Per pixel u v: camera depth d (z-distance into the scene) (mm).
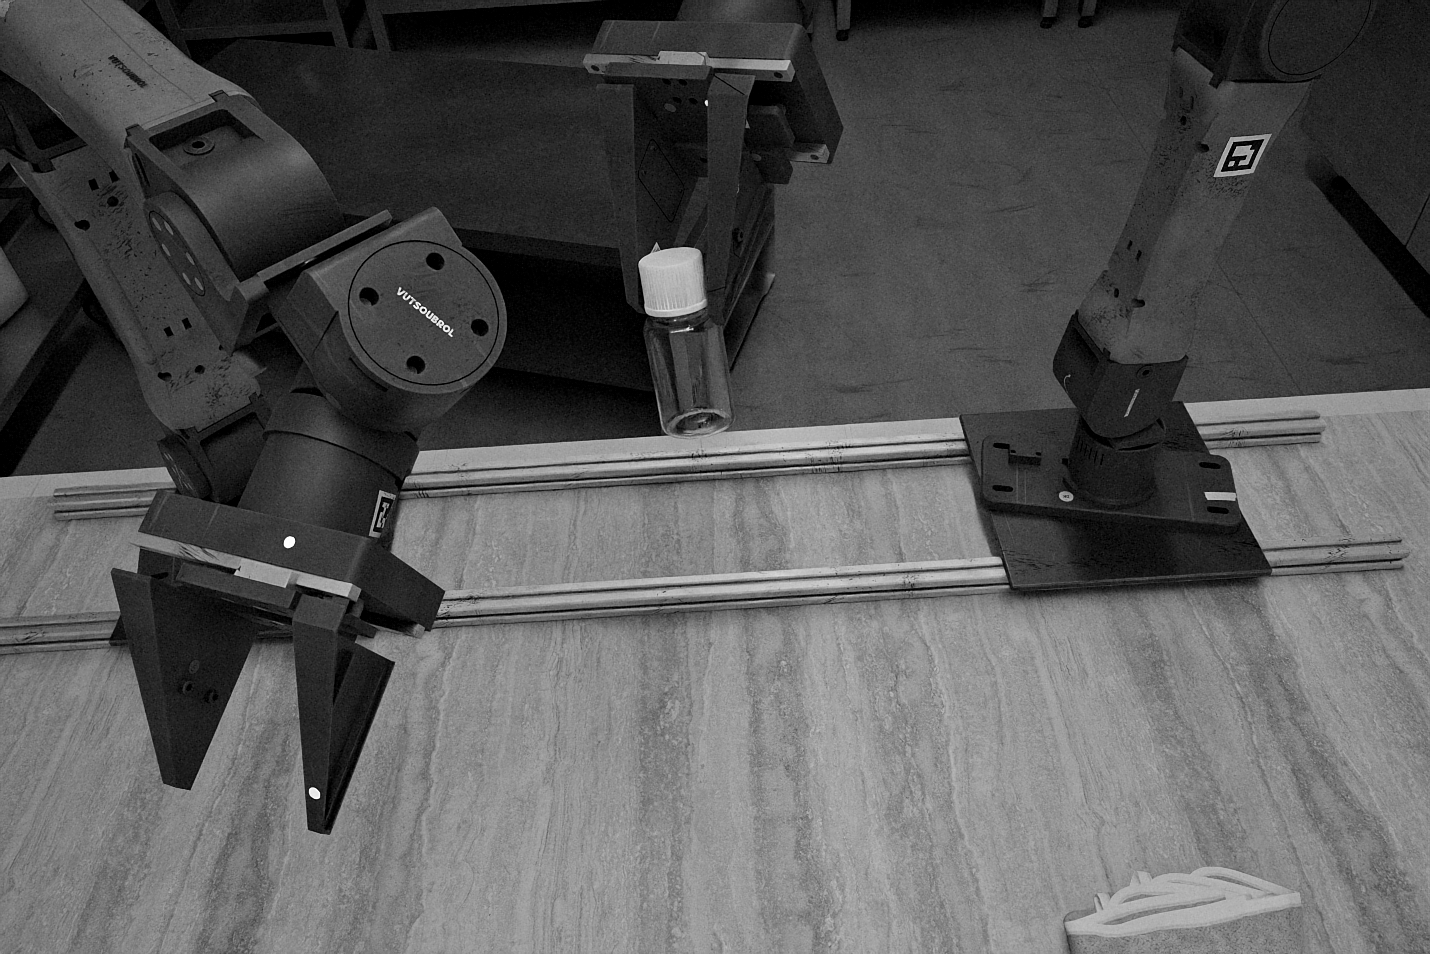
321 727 411
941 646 778
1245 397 2042
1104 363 721
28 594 856
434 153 1953
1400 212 2145
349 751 439
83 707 777
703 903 653
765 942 635
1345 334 2159
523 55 3294
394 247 387
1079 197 2569
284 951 645
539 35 3395
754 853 674
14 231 2671
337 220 449
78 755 748
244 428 740
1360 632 769
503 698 765
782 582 806
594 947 638
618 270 2156
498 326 401
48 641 810
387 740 745
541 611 808
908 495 886
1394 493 862
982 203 2571
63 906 671
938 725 732
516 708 758
